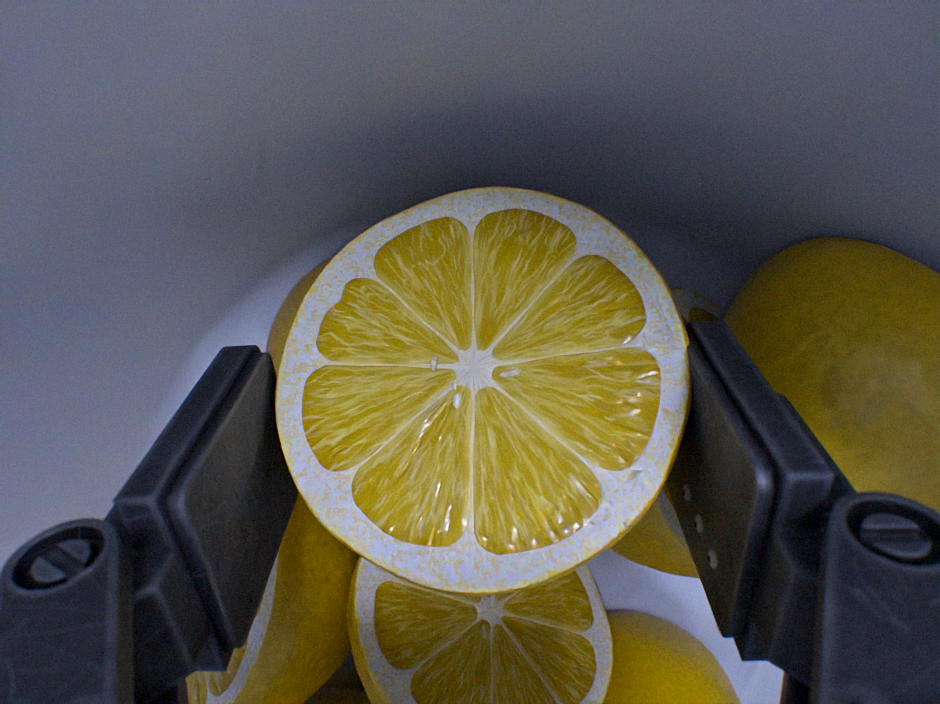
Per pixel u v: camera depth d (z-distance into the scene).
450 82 0.101
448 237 0.110
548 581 0.090
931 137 0.085
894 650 0.053
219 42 0.077
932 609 0.056
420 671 0.139
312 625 0.142
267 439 0.104
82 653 0.059
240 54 0.081
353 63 0.090
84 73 0.073
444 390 0.101
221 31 0.075
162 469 0.078
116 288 0.127
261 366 0.103
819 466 0.070
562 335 0.101
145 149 0.094
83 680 0.057
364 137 0.119
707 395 0.088
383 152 0.129
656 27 0.082
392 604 0.146
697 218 0.156
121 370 0.154
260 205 0.134
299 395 0.106
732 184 0.129
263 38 0.079
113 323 0.137
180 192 0.111
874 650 0.053
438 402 0.101
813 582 0.067
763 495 0.072
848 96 0.085
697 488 0.095
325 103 0.101
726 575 0.084
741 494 0.077
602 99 0.106
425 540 0.094
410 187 0.159
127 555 0.075
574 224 0.107
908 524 0.065
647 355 0.097
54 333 0.122
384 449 0.100
